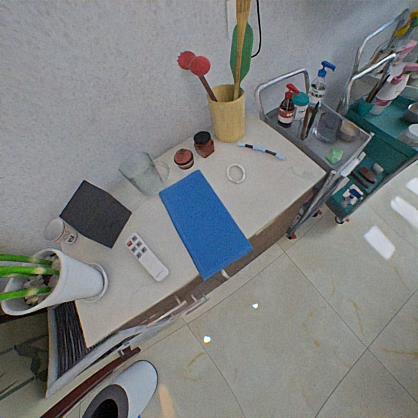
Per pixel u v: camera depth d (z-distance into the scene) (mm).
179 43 405
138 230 544
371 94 595
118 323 426
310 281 1126
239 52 349
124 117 476
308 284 1119
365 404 823
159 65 422
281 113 644
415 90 718
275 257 1229
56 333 604
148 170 641
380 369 866
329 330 968
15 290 305
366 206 1295
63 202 523
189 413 866
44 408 569
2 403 537
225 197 561
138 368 894
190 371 951
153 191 599
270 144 633
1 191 395
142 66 399
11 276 308
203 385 912
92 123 425
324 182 614
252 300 1123
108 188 619
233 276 1206
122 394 724
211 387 904
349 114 712
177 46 408
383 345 903
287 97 583
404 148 590
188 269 480
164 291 459
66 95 344
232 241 494
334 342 934
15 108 317
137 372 859
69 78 328
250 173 589
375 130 647
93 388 893
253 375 911
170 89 499
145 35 351
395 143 607
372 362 878
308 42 637
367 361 881
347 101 666
